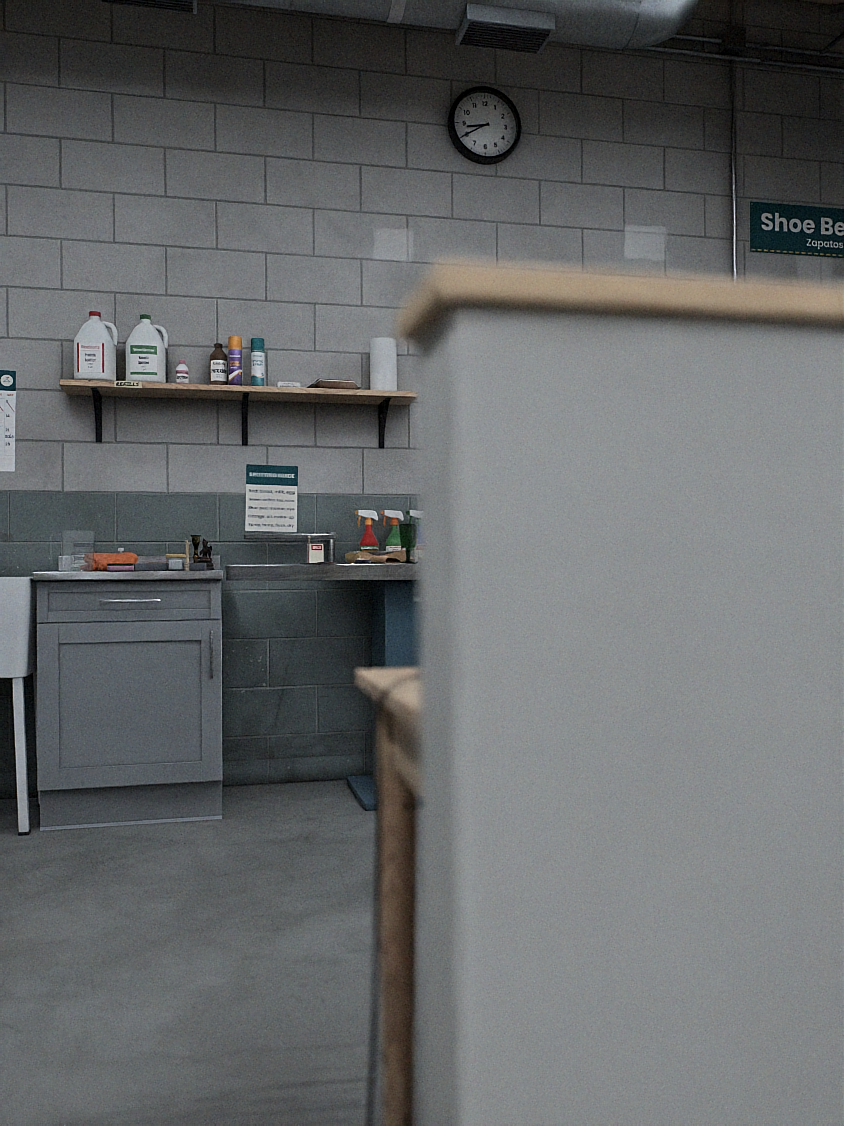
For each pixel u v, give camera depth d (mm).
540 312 715
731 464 748
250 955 2284
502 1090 704
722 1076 743
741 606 749
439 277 683
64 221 3915
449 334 709
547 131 4375
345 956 2273
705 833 741
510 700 707
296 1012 1991
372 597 4023
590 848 720
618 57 4454
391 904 1356
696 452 742
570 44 4402
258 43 4091
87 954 2299
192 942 2366
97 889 2763
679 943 736
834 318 757
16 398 3868
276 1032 1906
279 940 2374
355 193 4178
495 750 705
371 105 4197
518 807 708
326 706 4133
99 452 3937
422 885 807
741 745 748
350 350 4168
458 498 700
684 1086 736
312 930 2437
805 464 763
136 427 3969
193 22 4033
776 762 755
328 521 4142
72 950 2324
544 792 713
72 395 3915
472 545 702
